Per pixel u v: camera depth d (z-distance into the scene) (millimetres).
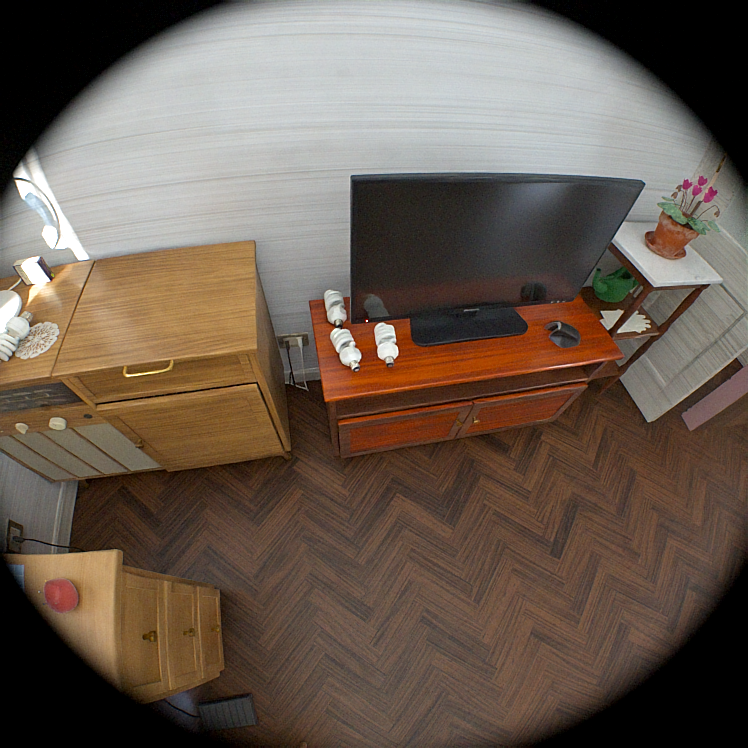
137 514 1277
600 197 814
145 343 762
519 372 1032
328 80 732
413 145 897
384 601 1171
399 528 1319
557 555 1282
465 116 854
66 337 760
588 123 910
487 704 992
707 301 1268
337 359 1016
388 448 1331
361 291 927
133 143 741
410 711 977
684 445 1584
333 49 679
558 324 1070
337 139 849
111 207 851
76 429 921
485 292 1026
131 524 1253
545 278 1026
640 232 1184
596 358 1078
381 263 864
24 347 736
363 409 1104
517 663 1067
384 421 1129
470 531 1325
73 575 518
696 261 1113
